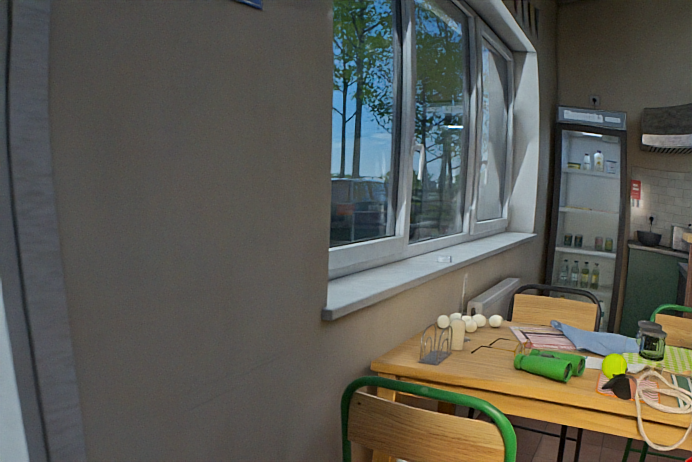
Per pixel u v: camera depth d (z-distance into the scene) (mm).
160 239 895
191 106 895
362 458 1847
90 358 820
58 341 761
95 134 753
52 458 788
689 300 2656
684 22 3896
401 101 2109
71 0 655
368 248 2001
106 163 779
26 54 623
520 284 3824
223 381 1109
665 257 3960
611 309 4293
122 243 831
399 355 1653
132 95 791
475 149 3034
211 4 877
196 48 875
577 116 3968
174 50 837
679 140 3658
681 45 3919
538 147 3731
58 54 669
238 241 1067
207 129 938
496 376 1460
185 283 963
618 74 4145
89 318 805
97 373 836
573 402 1337
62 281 749
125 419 902
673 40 3932
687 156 4056
